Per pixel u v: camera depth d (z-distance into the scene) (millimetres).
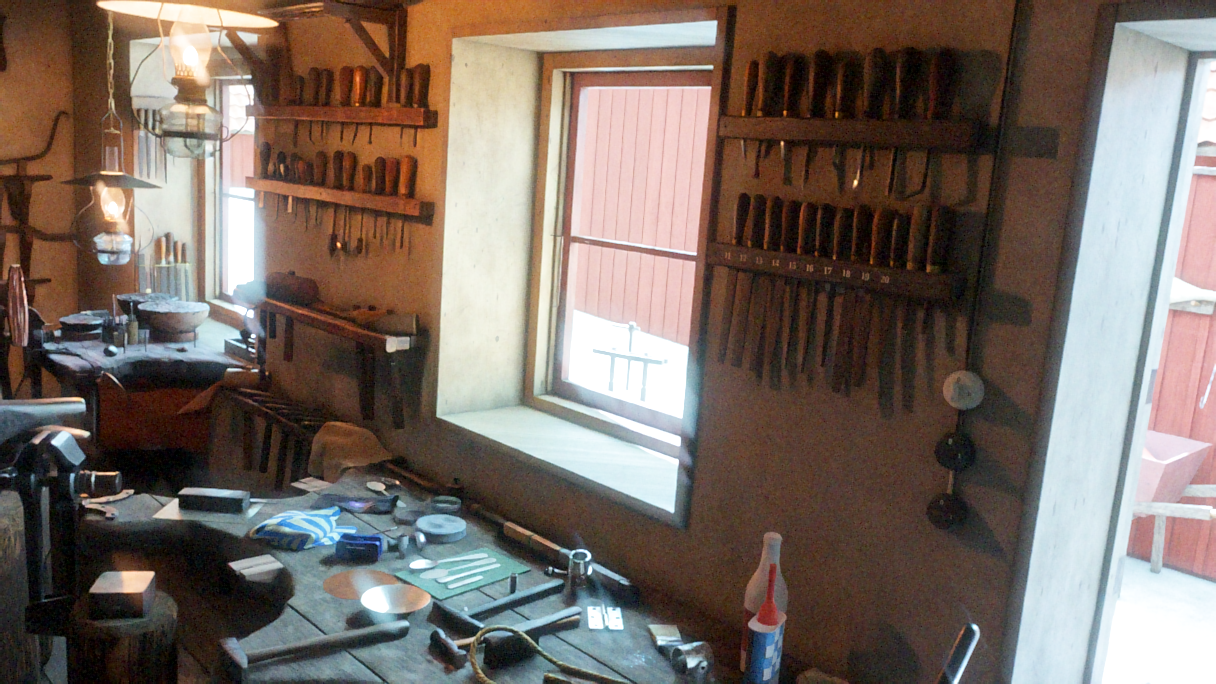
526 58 2943
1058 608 1808
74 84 5225
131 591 2258
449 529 2547
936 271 1745
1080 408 1708
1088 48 1568
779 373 2050
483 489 2835
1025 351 1676
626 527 2417
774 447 2074
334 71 3268
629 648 2058
